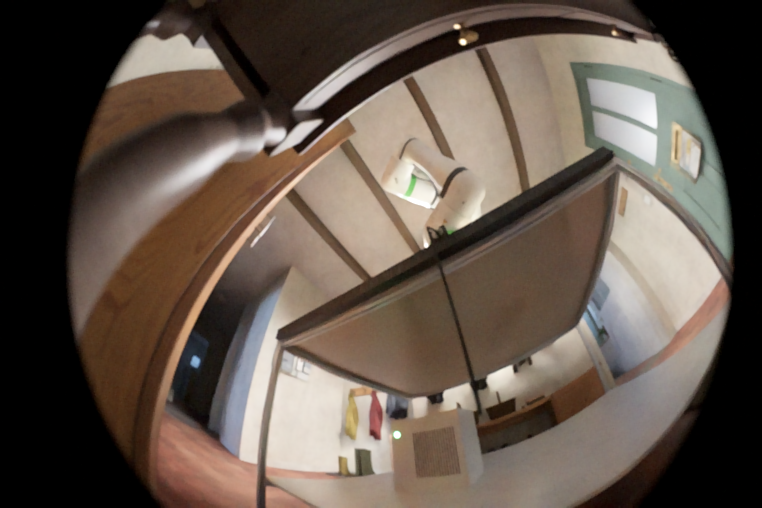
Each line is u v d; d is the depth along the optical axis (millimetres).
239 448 828
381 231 2517
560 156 1904
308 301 2742
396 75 235
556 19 106
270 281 2910
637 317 1005
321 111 259
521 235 494
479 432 1292
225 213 202
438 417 564
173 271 109
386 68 226
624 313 1300
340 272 2894
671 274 492
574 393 833
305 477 949
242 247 2434
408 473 448
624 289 1256
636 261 1077
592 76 663
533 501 115
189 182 65
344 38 127
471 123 1740
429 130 1791
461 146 1905
